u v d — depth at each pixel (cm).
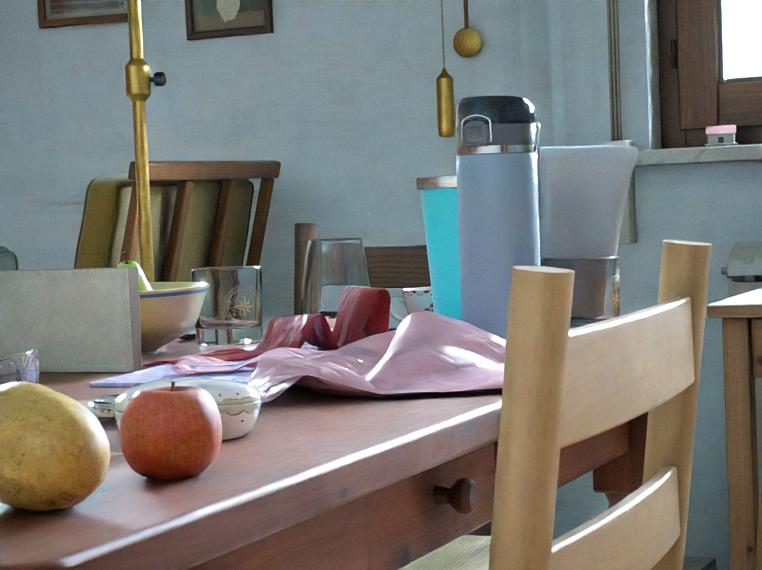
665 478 126.3
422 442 140.0
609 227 208.8
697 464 377.0
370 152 399.3
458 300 204.0
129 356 196.6
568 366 102.0
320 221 404.6
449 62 391.5
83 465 107.6
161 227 362.5
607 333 107.6
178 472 119.8
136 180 317.8
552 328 98.6
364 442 134.5
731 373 310.5
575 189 206.6
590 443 201.4
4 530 104.5
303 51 403.7
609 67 374.9
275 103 406.9
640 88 376.7
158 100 417.5
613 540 112.4
